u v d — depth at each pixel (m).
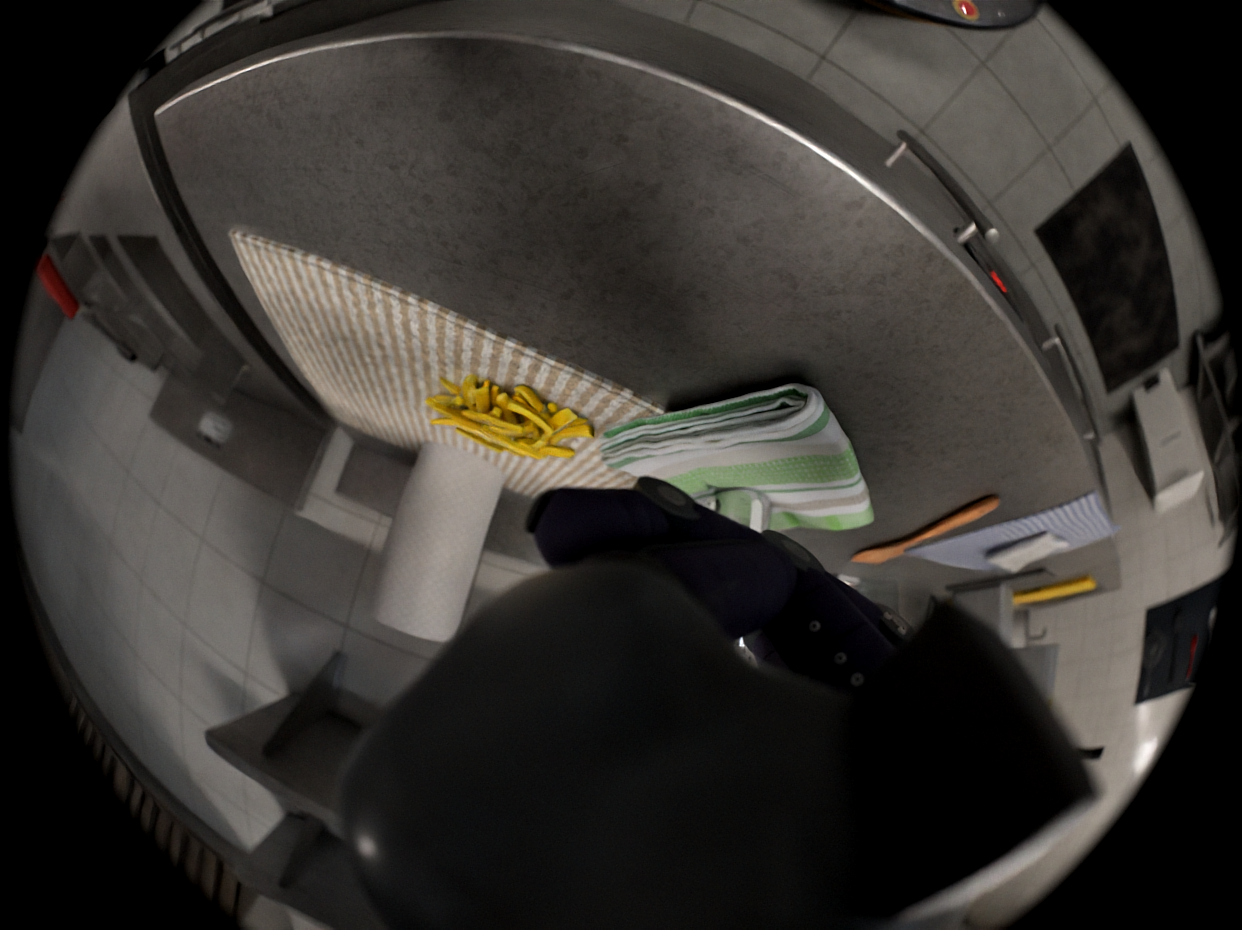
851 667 0.062
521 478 0.489
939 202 0.345
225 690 0.339
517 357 0.233
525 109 0.092
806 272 0.133
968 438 0.189
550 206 0.132
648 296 0.169
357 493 0.560
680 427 0.241
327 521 0.542
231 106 0.054
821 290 0.138
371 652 0.494
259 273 0.179
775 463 0.251
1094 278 0.444
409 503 0.404
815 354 0.174
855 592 0.089
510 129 0.100
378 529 0.571
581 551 0.069
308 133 0.089
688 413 0.235
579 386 0.249
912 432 0.205
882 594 0.817
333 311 0.217
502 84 0.083
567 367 0.232
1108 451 0.850
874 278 0.123
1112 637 0.521
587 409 0.276
